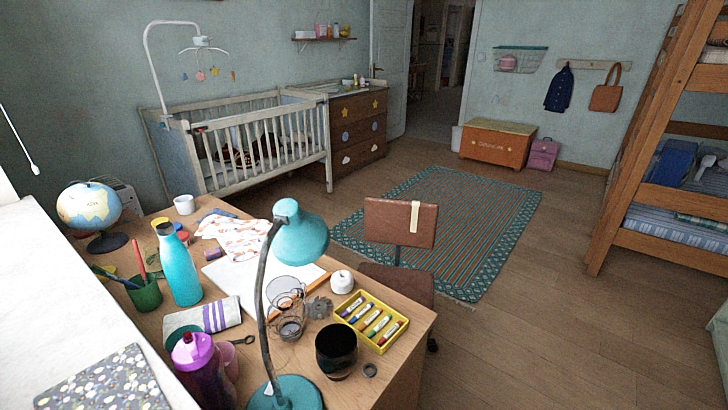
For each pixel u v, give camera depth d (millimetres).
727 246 1649
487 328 1693
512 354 1556
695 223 1774
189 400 436
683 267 2134
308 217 563
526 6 3350
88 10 1861
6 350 505
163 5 2140
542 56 3429
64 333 534
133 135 2225
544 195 3081
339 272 921
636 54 2975
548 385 1419
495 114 3953
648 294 1913
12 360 490
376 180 3397
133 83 2137
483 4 3584
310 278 953
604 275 2063
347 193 3121
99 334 532
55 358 493
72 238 1463
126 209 1704
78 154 2018
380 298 903
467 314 1777
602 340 1626
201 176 2025
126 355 494
